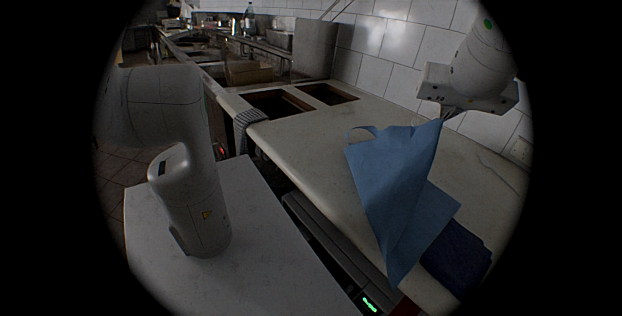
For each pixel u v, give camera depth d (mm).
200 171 224
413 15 813
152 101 165
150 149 1822
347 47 1148
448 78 240
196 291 280
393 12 876
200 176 228
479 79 186
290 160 542
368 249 358
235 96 874
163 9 5726
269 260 345
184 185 224
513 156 647
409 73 918
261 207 441
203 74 1150
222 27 2220
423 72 254
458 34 703
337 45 1200
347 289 473
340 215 411
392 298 428
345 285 510
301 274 331
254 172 532
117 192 1333
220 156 1309
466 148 729
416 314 589
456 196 493
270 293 298
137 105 160
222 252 344
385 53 980
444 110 323
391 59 966
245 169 538
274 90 1016
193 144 201
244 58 1645
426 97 283
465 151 707
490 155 708
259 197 464
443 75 243
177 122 181
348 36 1118
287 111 1215
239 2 2004
